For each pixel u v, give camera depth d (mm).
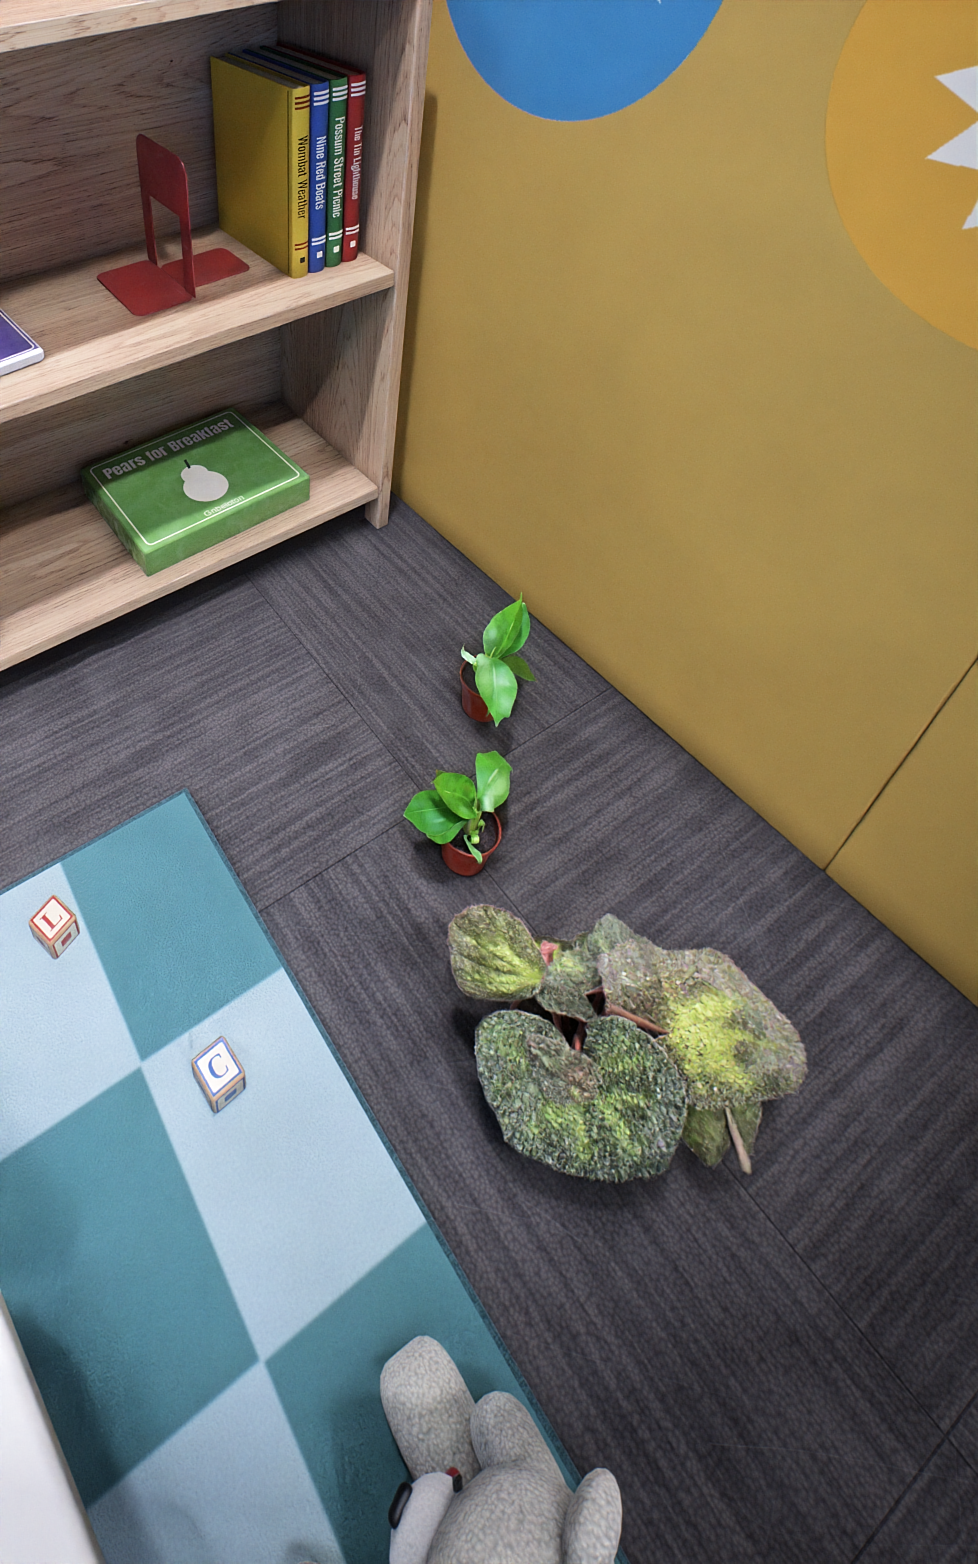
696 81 700
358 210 1018
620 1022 615
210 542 1138
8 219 1024
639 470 884
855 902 822
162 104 1048
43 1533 252
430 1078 732
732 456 783
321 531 1248
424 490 1246
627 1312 615
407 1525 430
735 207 706
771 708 836
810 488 727
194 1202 672
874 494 682
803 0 613
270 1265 641
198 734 1010
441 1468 527
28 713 1047
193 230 1151
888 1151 676
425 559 1211
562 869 862
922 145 578
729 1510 543
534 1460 486
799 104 638
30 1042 765
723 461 793
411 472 1261
